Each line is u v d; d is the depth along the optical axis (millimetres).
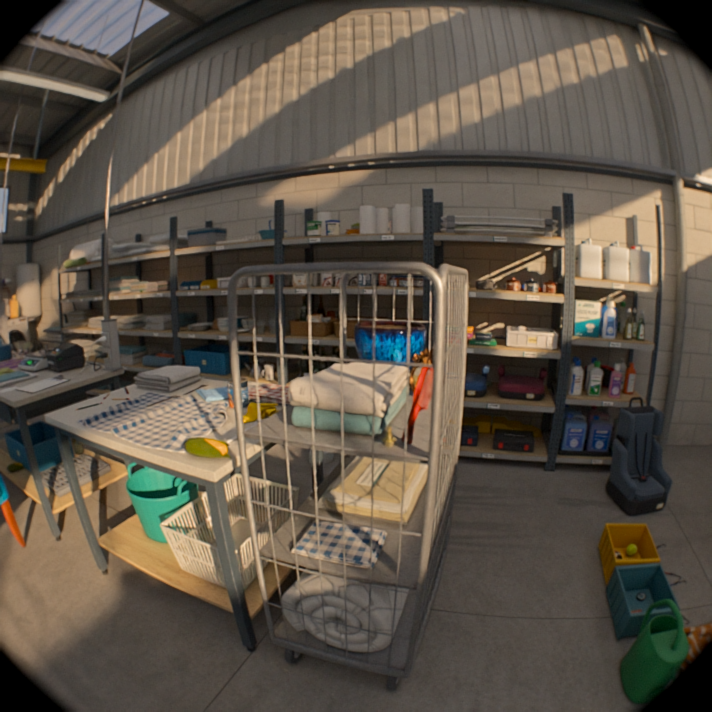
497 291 2717
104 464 2334
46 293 5531
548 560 1790
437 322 809
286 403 1643
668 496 2131
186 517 1727
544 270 3116
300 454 3271
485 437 3220
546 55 2678
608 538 1661
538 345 2731
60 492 1923
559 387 2676
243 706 996
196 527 1653
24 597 1226
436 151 3106
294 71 3513
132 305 4730
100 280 4903
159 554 1597
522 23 2655
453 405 1237
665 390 2879
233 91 3791
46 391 1750
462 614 1500
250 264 4024
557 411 2708
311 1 3263
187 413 1537
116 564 1699
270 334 3458
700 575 1294
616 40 2349
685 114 2306
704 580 1245
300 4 3309
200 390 1794
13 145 4552
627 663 919
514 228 3135
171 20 3346
